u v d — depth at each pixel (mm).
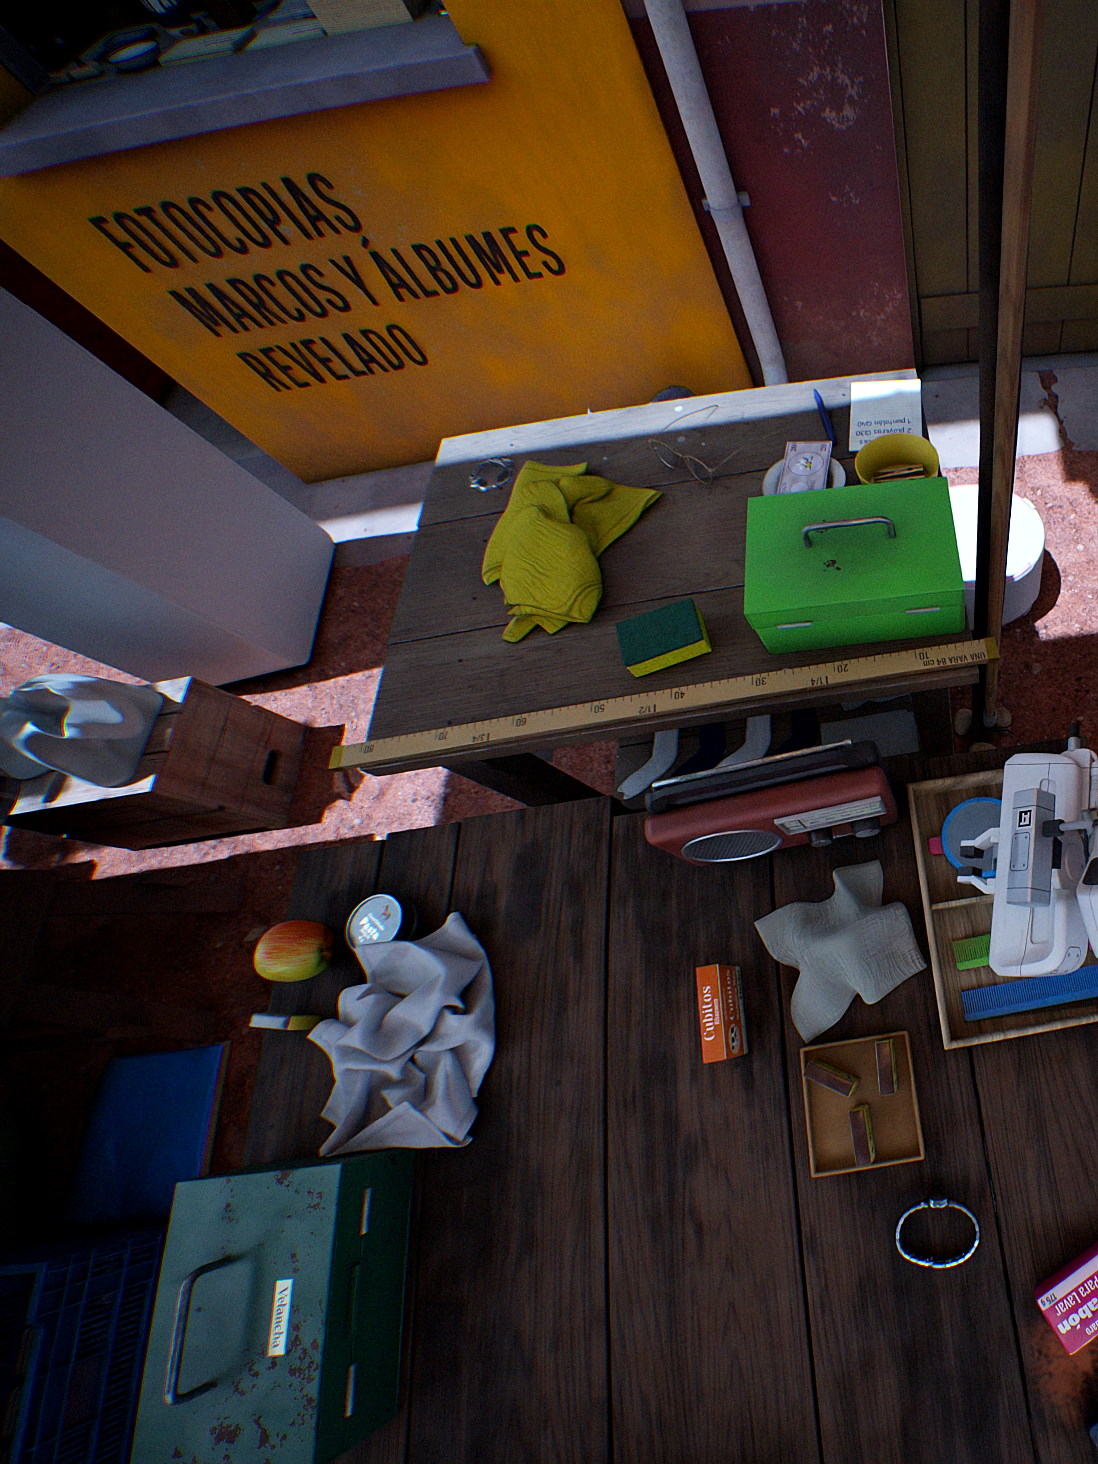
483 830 711
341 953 653
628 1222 563
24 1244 1055
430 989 604
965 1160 591
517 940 663
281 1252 473
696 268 1546
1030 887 437
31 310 1051
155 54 1138
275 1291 462
